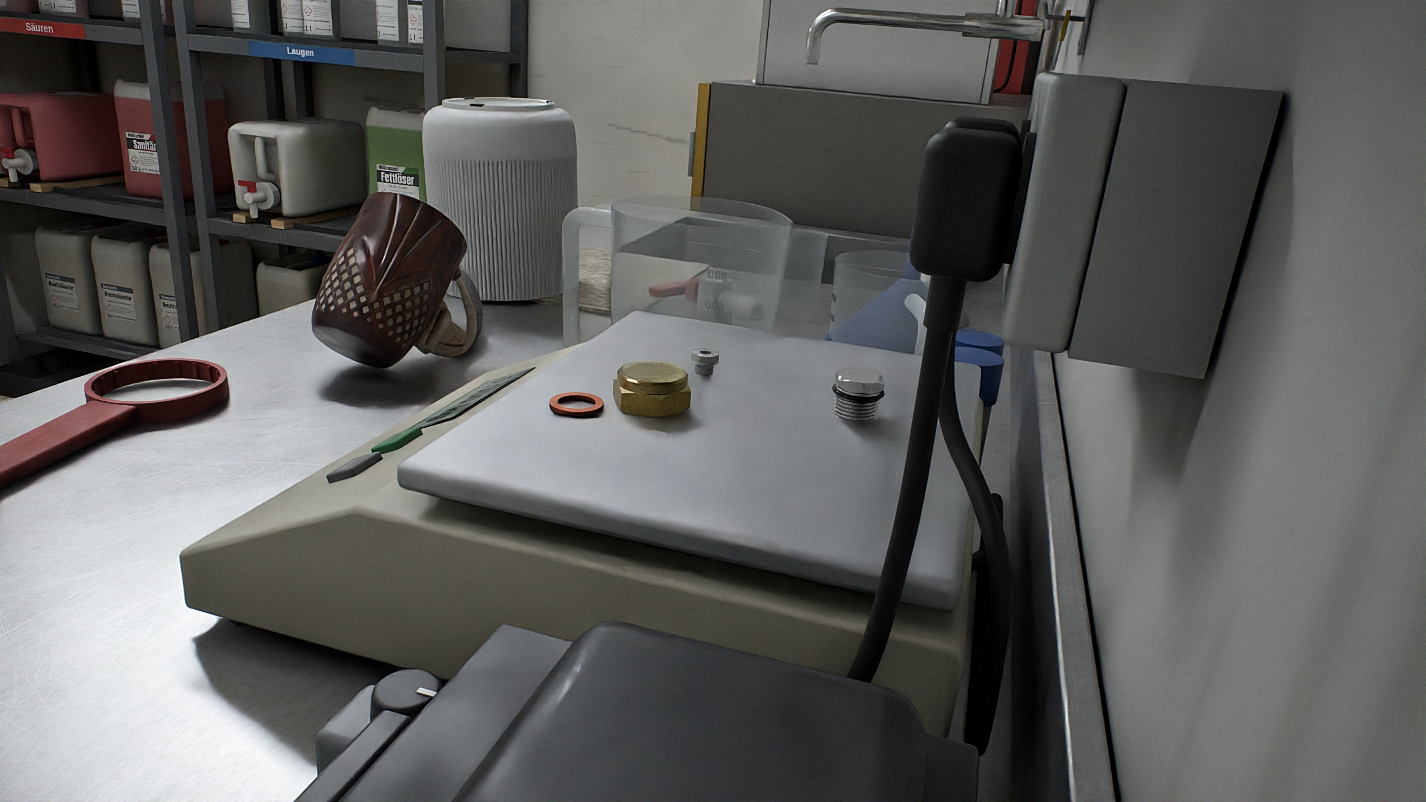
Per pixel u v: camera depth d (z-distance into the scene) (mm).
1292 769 146
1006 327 242
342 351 712
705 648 226
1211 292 224
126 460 547
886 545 320
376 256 681
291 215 2433
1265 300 201
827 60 1445
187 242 2564
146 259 2771
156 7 2347
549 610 345
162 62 2391
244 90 2849
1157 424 282
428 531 350
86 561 446
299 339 771
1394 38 157
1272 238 203
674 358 491
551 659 264
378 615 371
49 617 404
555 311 906
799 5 1432
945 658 303
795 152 1458
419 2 2230
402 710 272
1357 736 128
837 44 1433
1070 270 232
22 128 2606
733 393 449
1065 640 307
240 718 356
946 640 305
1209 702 190
